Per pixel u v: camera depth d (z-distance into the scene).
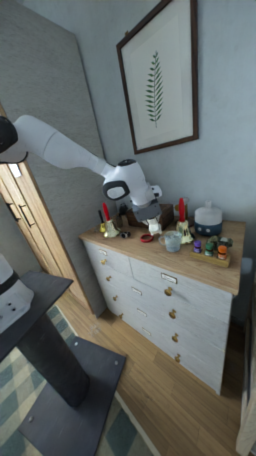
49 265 1.578
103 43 0.819
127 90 0.835
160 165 0.914
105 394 0.836
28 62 0.725
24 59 0.711
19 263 1.887
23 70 0.713
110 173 0.591
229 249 0.568
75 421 0.766
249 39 0.510
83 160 0.551
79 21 0.851
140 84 0.779
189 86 0.657
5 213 1.724
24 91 0.724
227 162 0.696
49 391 0.893
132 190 0.548
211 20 0.545
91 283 1.192
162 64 0.684
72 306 1.453
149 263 0.607
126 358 0.986
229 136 0.652
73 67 0.897
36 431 0.760
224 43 0.549
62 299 1.559
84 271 1.124
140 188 0.544
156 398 0.798
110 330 1.173
